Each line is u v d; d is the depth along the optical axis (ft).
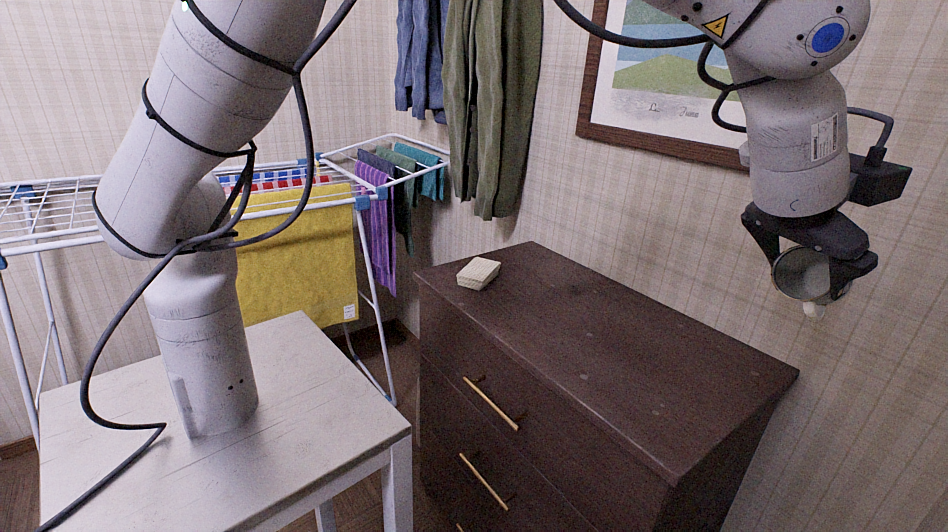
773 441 2.843
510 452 3.022
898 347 2.238
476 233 4.990
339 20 0.988
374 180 4.749
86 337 4.872
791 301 2.582
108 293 4.841
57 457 1.713
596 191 3.530
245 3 0.943
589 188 3.579
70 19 3.908
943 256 2.037
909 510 2.350
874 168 1.406
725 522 3.253
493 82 3.423
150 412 1.939
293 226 4.283
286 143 5.350
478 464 3.437
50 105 4.034
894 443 2.338
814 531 2.762
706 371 2.560
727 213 2.762
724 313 2.916
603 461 2.306
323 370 2.241
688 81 2.737
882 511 2.449
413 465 4.995
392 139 6.109
